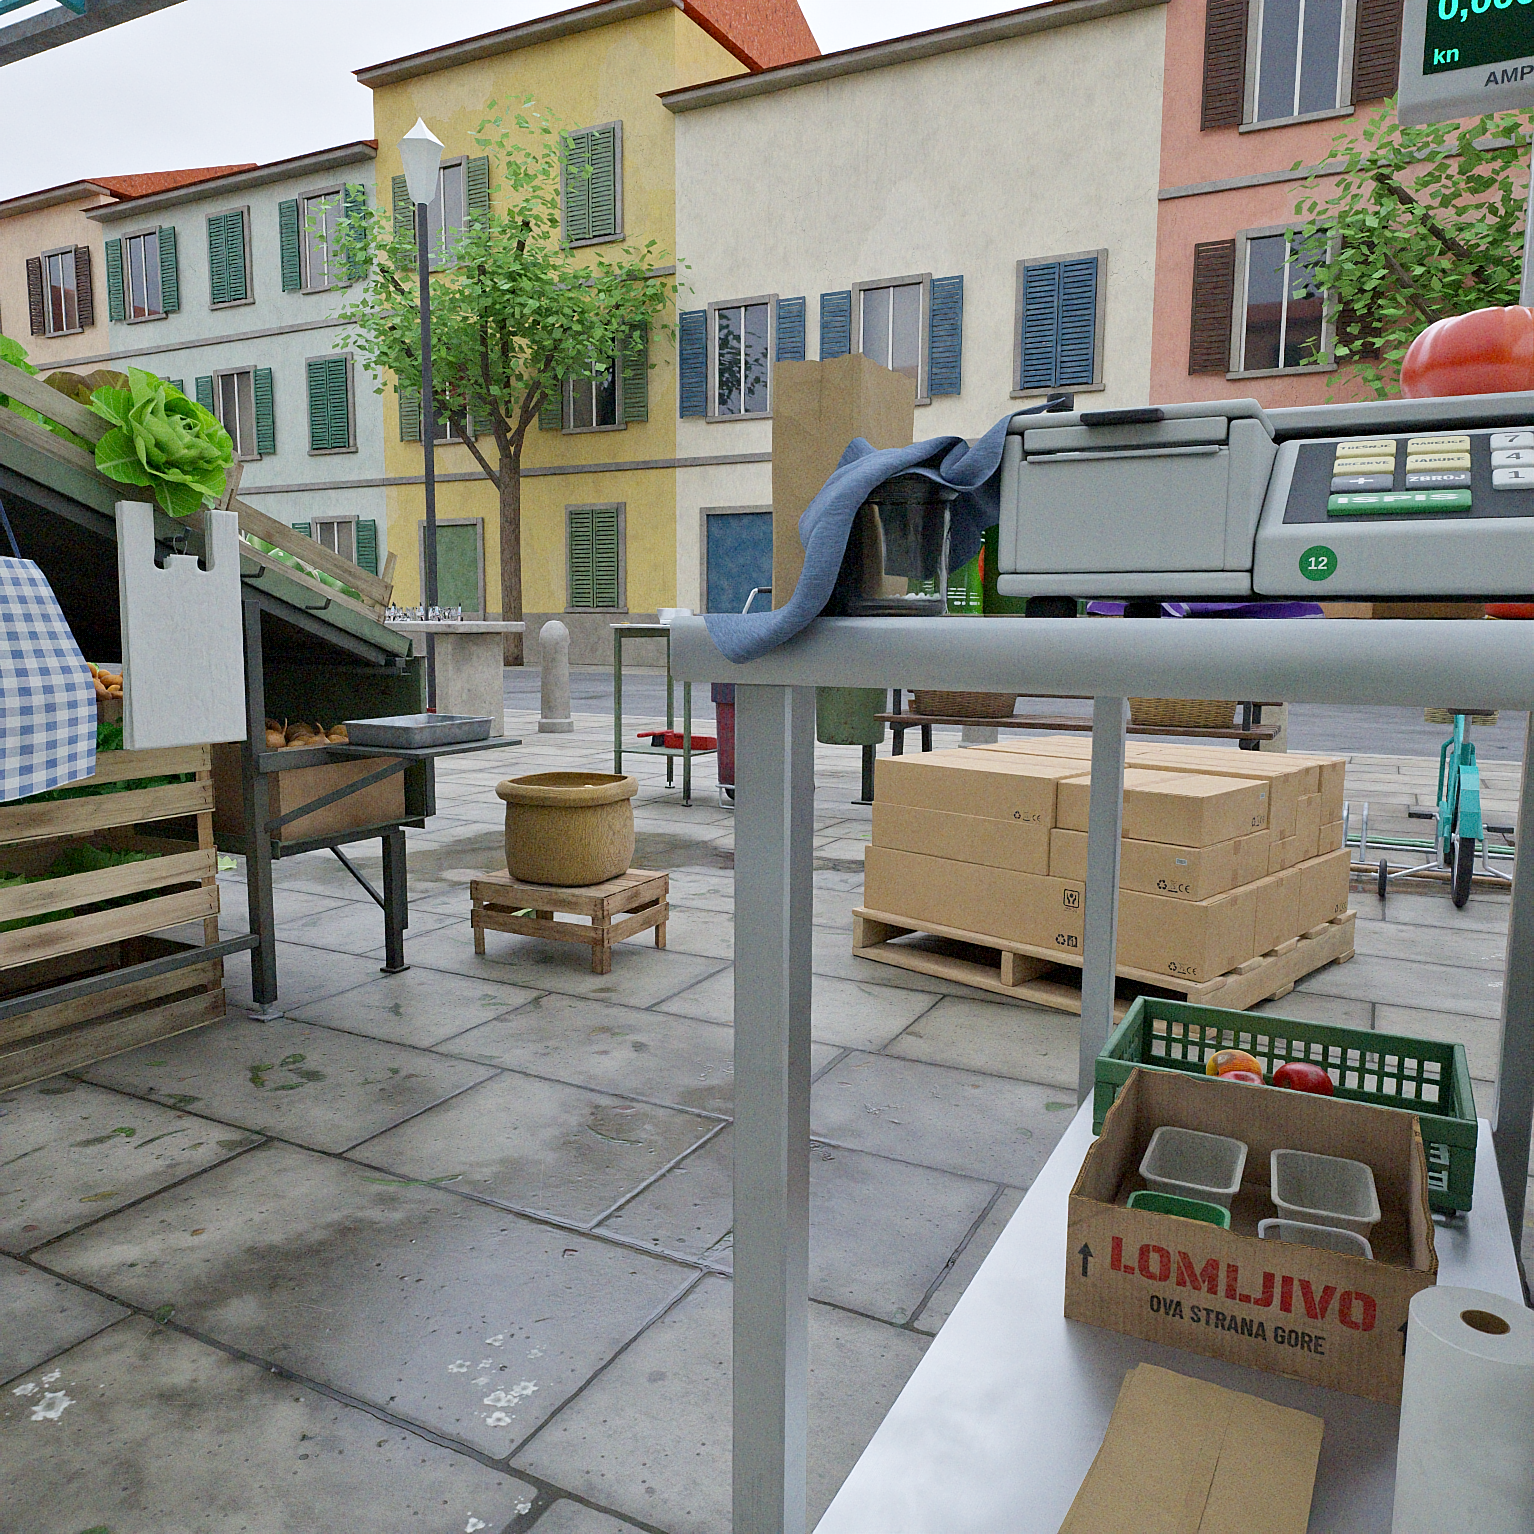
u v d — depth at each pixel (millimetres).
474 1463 1183
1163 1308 1049
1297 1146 1317
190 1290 1483
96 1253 1568
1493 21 784
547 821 2831
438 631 7719
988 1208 1701
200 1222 1649
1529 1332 706
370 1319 1424
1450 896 3646
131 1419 1245
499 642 8222
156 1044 2330
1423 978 2807
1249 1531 808
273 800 2492
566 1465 1181
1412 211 12373
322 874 3865
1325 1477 892
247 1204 1700
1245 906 2487
